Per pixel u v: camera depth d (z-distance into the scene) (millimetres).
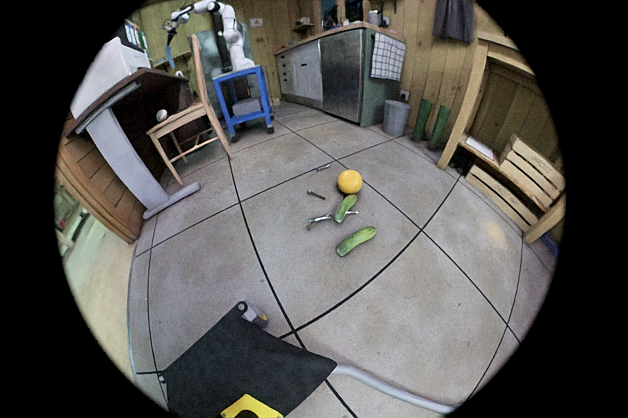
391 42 677
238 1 911
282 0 1134
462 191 622
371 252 476
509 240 353
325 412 146
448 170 760
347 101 1171
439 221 519
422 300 332
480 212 506
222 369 155
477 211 514
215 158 1058
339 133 1152
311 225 558
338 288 406
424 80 875
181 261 473
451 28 358
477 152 536
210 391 112
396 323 305
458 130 561
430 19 458
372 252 476
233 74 815
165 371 131
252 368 171
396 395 128
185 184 858
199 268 458
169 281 406
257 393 138
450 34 395
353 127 1241
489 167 631
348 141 1042
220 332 240
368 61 821
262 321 302
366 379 175
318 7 1132
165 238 552
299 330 326
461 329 223
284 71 1860
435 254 427
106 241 508
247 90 1635
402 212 577
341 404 161
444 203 582
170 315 313
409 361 215
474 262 359
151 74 323
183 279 420
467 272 344
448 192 628
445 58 600
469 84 377
